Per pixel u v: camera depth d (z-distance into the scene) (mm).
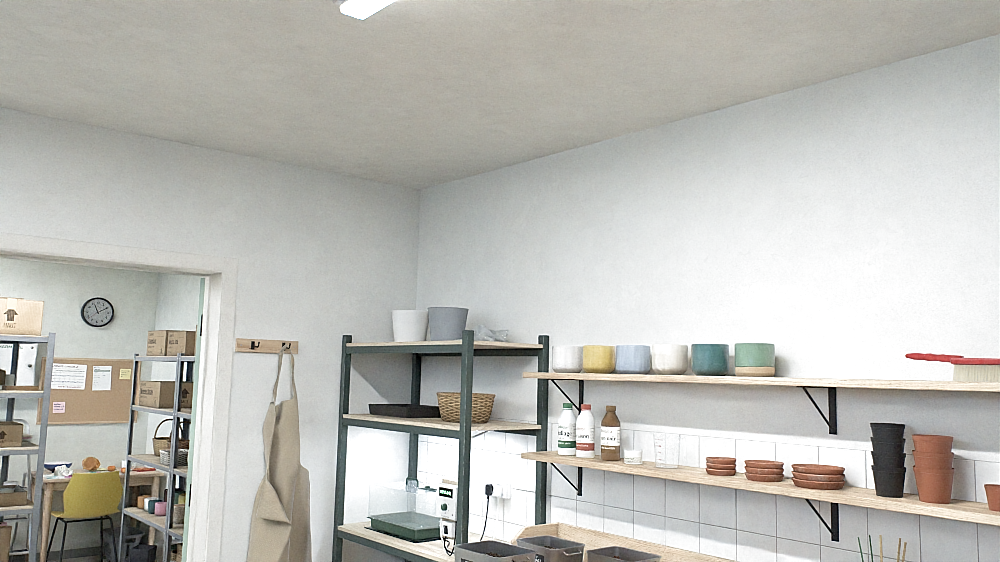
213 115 3217
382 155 3748
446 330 3682
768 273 2778
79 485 6295
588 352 3135
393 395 4231
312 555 3881
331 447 3984
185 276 7070
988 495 2081
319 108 3097
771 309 2757
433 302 4244
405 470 4245
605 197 3386
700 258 2996
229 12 2281
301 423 3893
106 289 7314
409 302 4336
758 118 2865
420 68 2664
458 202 4159
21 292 6886
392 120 3222
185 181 3622
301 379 3909
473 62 2601
